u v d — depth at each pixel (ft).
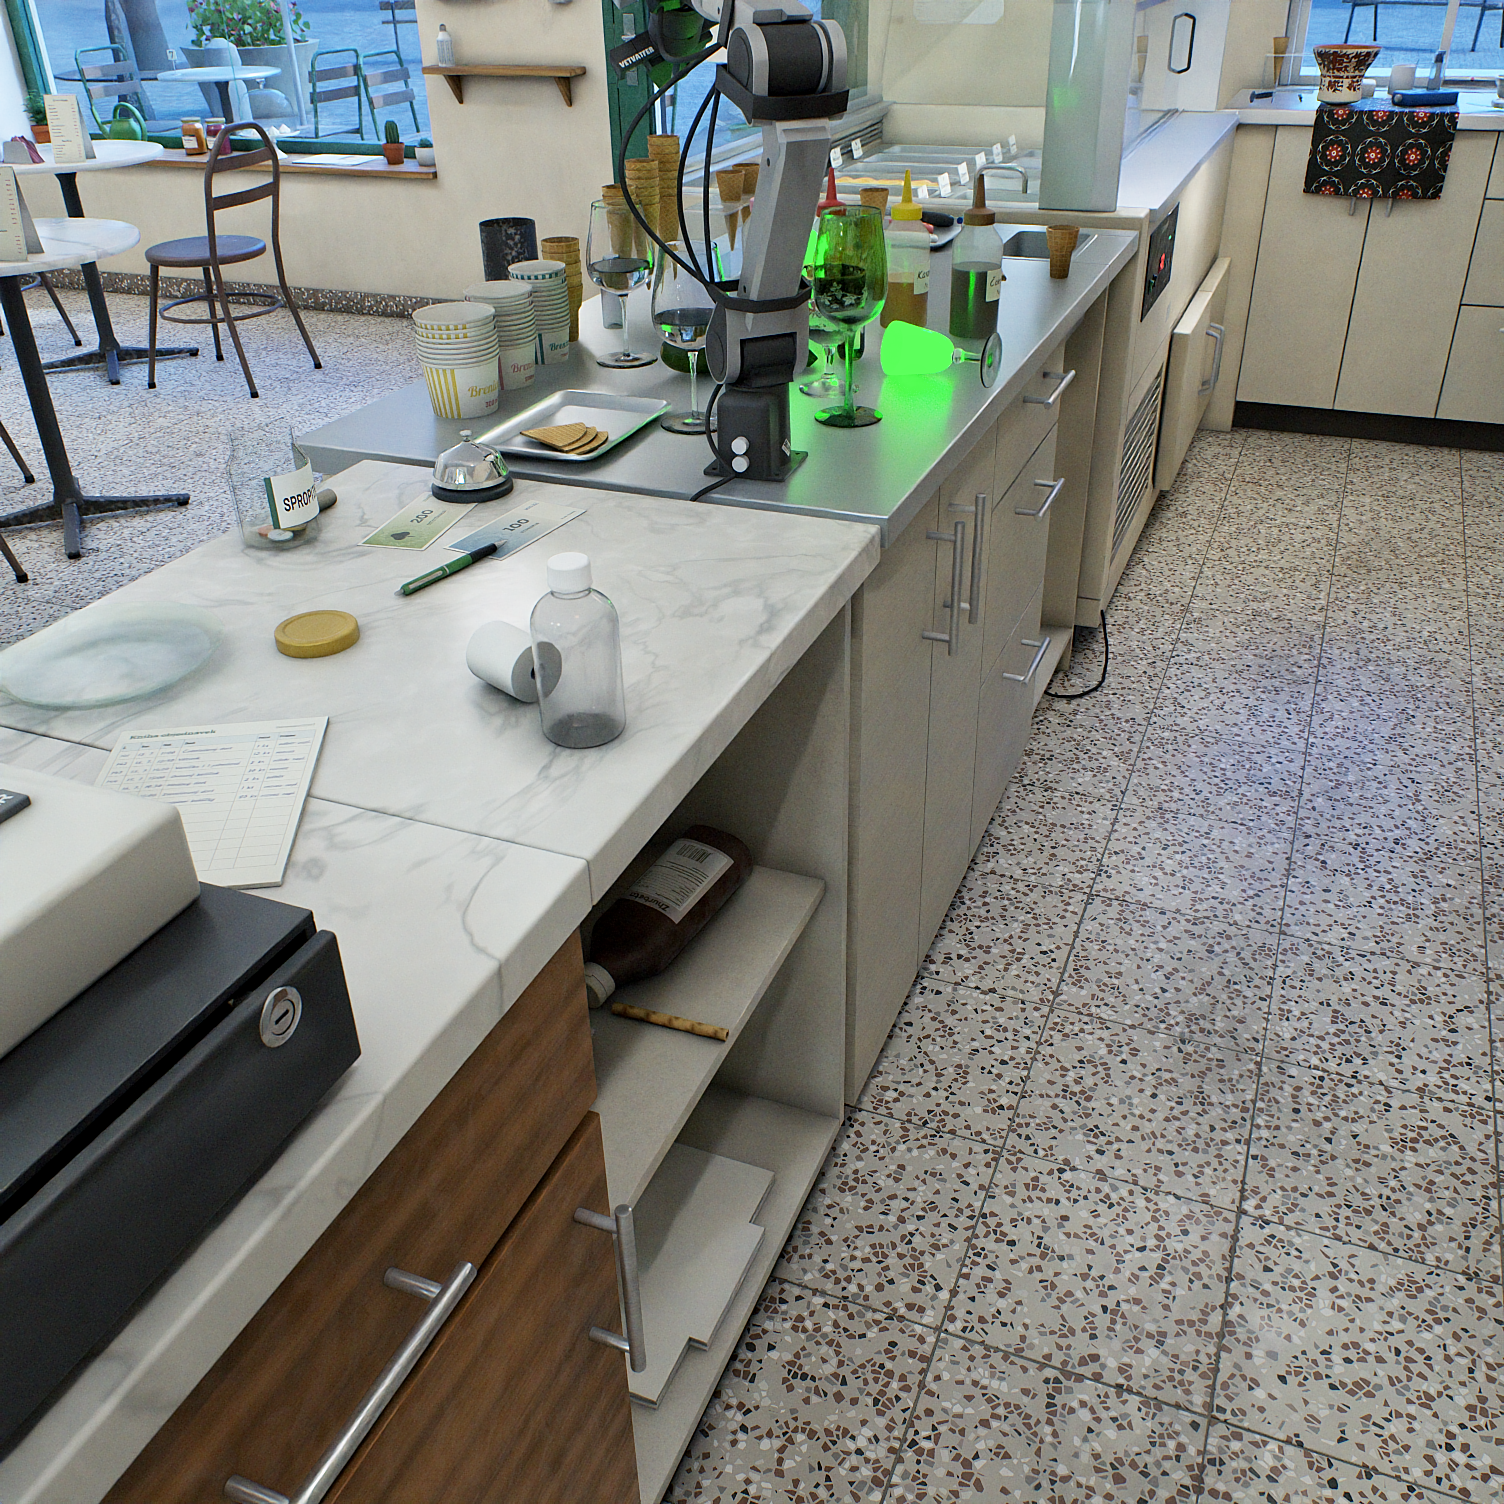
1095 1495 4.781
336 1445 2.228
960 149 13.370
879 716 5.179
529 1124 2.955
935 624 5.738
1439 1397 5.067
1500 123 12.150
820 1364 5.235
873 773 5.242
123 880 2.099
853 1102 5.889
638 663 3.682
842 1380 5.176
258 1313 2.187
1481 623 10.457
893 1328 5.361
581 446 5.133
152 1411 1.943
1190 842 8.096
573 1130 3.169
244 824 3.036
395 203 18.462
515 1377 3.112
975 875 7.863
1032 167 12.664
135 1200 1.912
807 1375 5.196
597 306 7.079
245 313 19.662
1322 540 11.877
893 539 4.635
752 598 4.017
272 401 15.991
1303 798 8.468
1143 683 9.762
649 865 5.295
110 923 2.090
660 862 4.917
